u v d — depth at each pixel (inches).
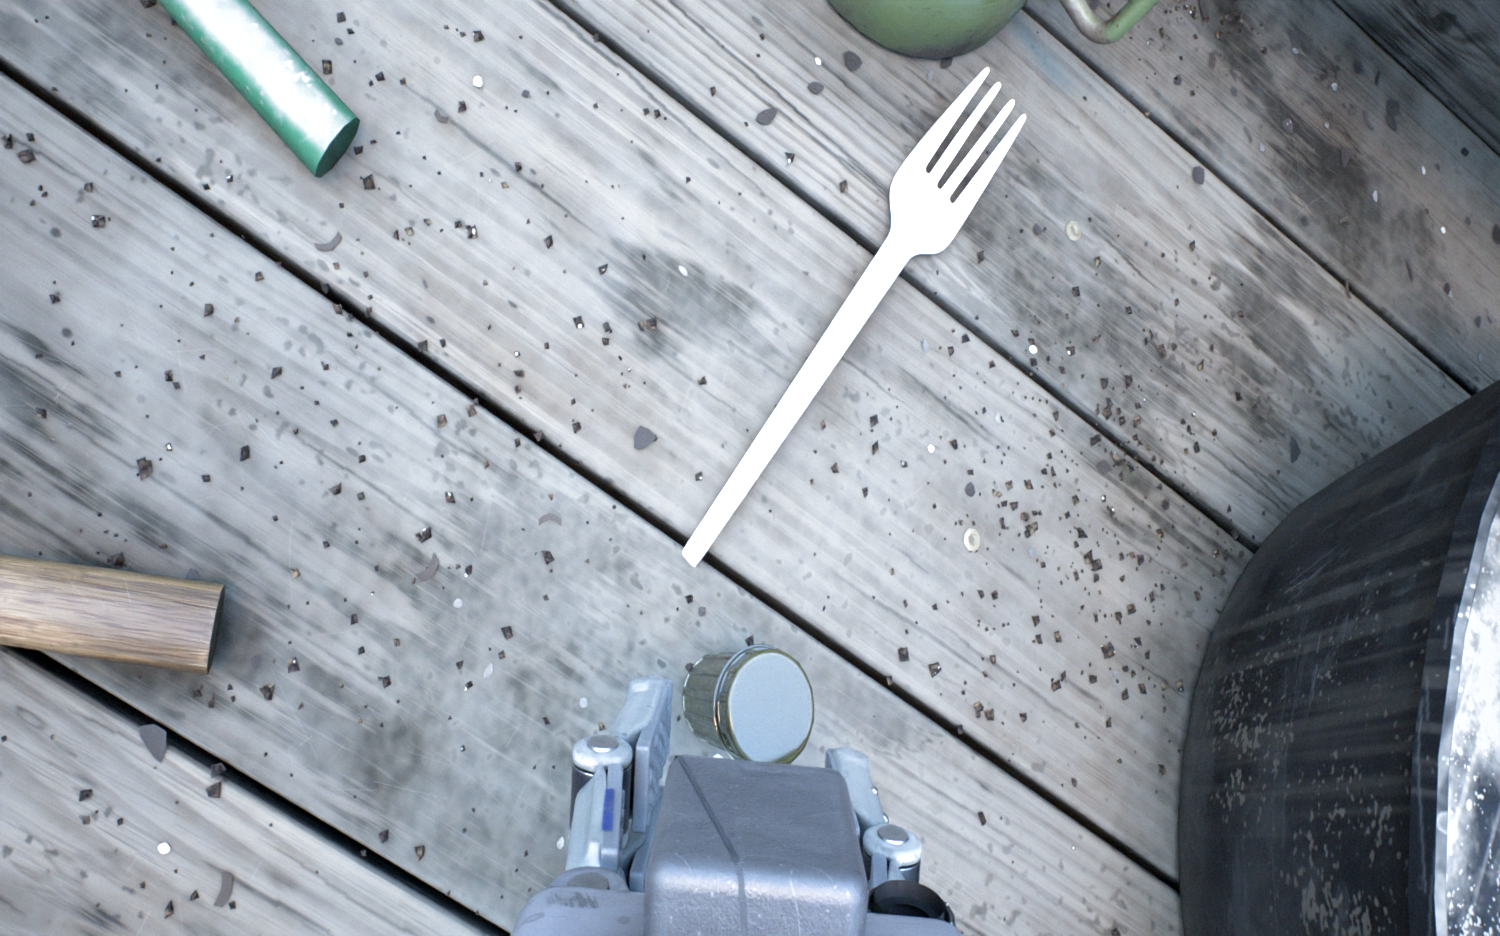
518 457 14.16
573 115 15.11
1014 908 15.40
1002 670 15.91
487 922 13.77
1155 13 18.74
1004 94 17.47
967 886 15.23
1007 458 16.47
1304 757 12.95
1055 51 17.93
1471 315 20.04
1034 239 17.23
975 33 16.44
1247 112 19.06
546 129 14.95
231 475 13.05
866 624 15.34
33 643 11.30
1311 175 19.31
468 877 13.21
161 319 13.06
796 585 15.10
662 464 14.76
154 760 12.35
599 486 15.16
